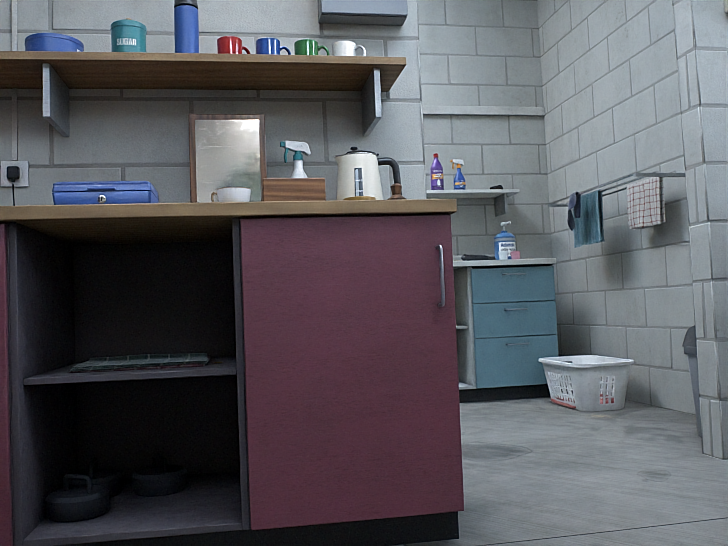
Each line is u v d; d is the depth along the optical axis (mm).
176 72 2149
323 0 2321
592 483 2335
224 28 2353
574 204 4123
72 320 2178
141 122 2290
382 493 1745
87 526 1714
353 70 2201
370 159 2177
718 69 2662
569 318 4919
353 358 1753
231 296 2290
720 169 2637
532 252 5145
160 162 2293
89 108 2264
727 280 2616
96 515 1785
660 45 3742
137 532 1661
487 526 1933
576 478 2411
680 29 2735
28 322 1729
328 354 1743
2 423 1607
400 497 1752
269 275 1731
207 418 2254
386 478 1749
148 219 1712
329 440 1731
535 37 5251
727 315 2606
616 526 1879
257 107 2357
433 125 5076
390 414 1760
